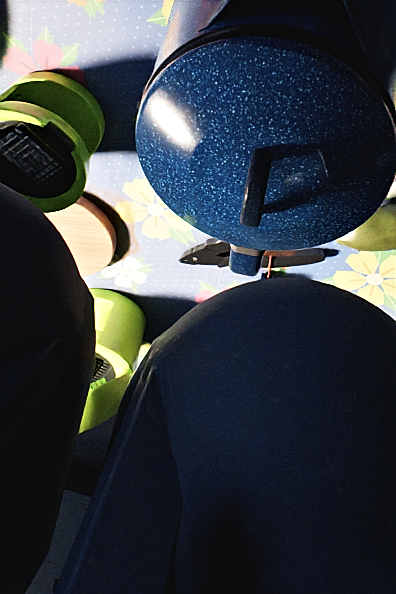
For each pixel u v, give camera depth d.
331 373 0.050
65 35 0.453
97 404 0.538
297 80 0.232
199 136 0.245
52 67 0.471
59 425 0.062
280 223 0.263
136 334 0.600
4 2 0.445
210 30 0.247
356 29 0.241
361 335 0.054
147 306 0.619
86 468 2.454
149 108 0.253
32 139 0.436
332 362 0.051
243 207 0.237
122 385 0.550
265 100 0.234
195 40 0.246
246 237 0.279
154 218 0.547
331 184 0.248
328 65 0.231
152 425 0.051
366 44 0.253
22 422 0.053
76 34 0.451
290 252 0.540
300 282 0.060
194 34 0.252
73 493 2.378
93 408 0.538
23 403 0.052
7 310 0.054
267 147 0.240
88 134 0.489
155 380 0.056
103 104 0.484
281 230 0.267
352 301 0.058
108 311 0.615
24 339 0.055
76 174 0.444
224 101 0.237
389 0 0.292
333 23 0.249
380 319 0.057
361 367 0.052
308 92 0.233
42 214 0.064
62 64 0.468
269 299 0.057
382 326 0.056
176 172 0.260
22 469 0.059
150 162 0.267
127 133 0.497
